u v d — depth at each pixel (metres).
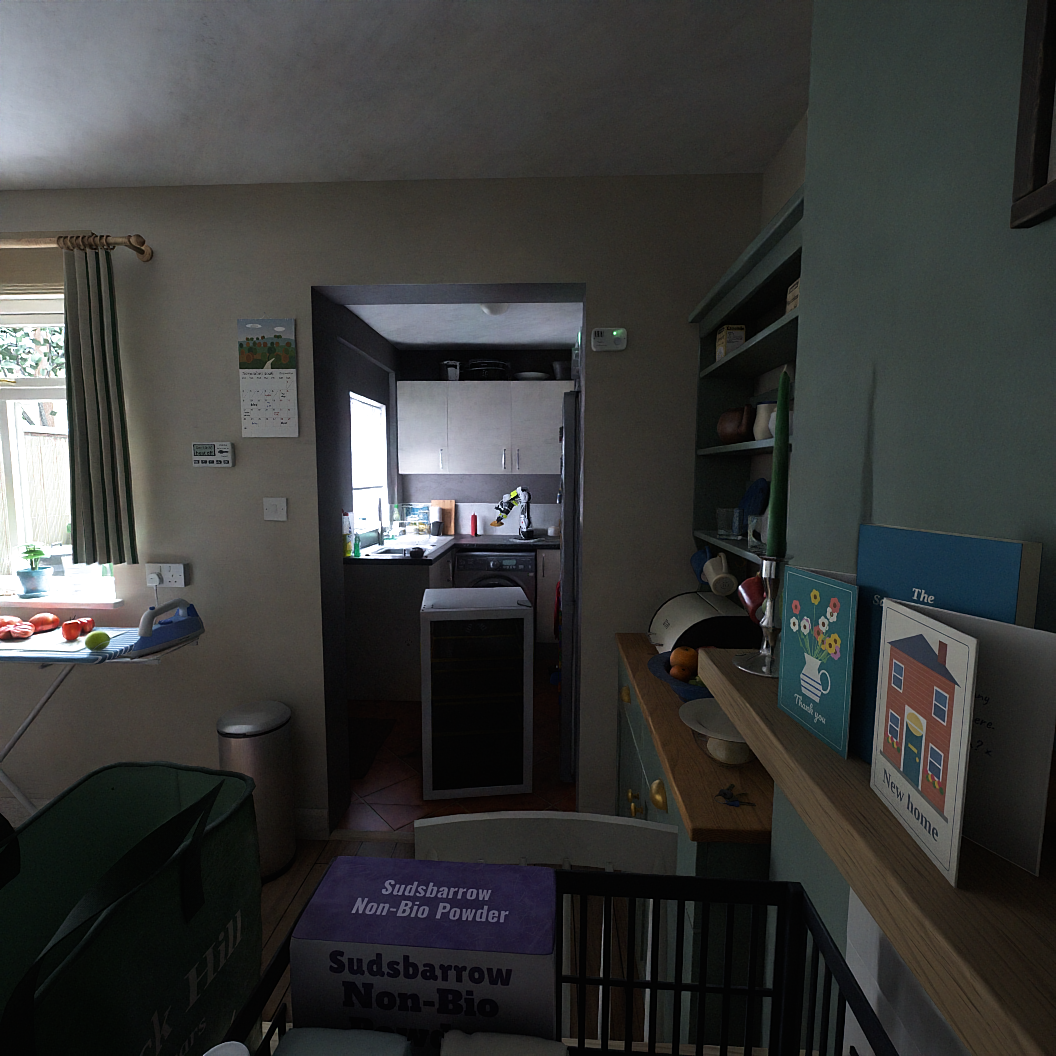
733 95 1.462
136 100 1.488
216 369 1.993
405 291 2.009
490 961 0.483
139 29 1.246
